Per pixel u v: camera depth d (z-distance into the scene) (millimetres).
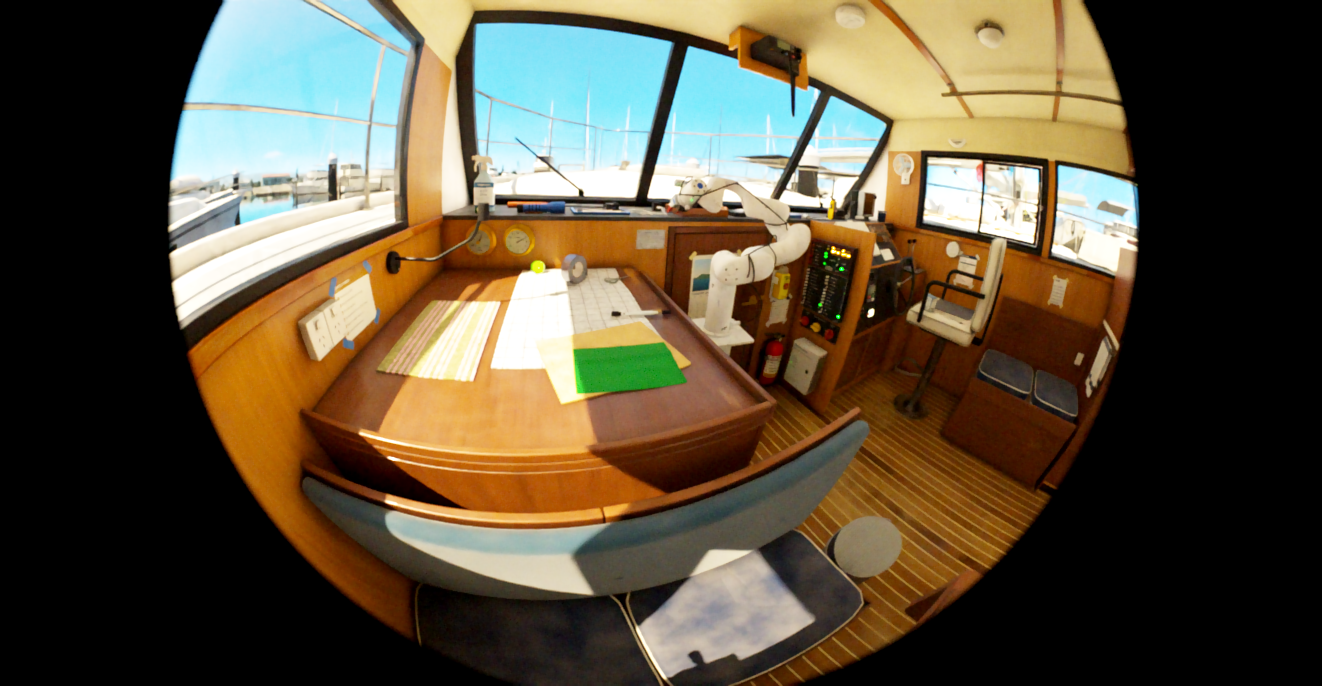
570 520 229
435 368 423
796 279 1629
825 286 1411
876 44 836
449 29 734
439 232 964
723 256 962
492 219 1043
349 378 295
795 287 1638
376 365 366
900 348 1615
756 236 1462
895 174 1828
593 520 239
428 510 168
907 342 1624
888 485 687
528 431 342
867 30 765
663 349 607
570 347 586
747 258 904
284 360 150
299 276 230
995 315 935
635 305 849
